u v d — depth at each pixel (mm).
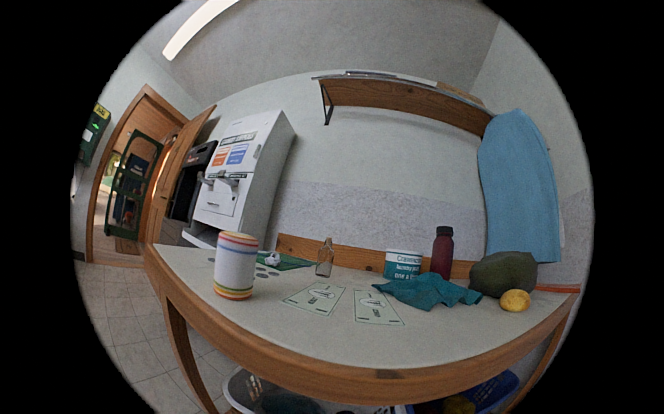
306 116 826
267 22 383
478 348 56
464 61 398
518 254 158
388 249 455
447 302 196
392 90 596
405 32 408
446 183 605
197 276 137
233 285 125
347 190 678
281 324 112
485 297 195
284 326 110
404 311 179
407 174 647
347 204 665
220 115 1101
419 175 636
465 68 456
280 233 669
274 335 91
